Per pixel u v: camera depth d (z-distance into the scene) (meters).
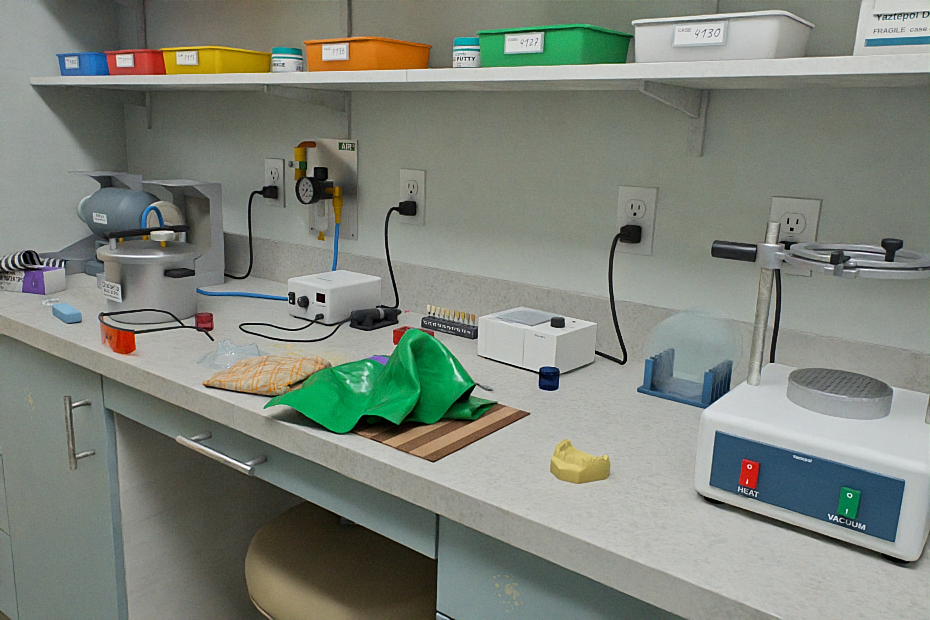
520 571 0.818
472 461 0.899
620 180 1.296
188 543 1.527
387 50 1.330
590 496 0.823
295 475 1.033
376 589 1.221
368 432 0.966
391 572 1.266
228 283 1.839
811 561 0.713
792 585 0.674
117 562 1.412
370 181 1.652
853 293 1.105
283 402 0.982
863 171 1.072
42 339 1.392
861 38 0.876
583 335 1.249
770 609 0.639
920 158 1.029
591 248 1.350
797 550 0.731
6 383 1.575
